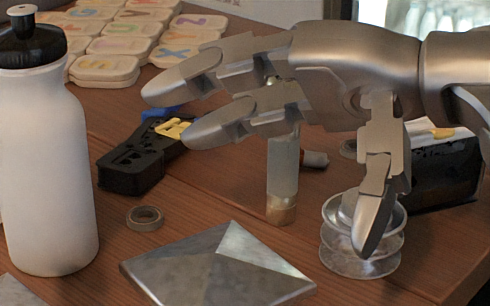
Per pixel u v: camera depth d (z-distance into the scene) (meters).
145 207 0.611
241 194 0.644
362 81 0.411
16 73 0.462
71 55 0.895
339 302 0.514
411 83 0.404
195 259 0.520
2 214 0.521
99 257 0.560
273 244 0.578
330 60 0.407
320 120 0.464
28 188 0.493
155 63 0.902
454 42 0.393
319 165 0.676
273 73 0.445
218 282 0.502
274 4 2.760
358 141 0.408
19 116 0.476
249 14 2.866
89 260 0.547
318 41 0.412
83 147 0.511
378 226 0.386
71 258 0.531
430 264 0.552
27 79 0.464
